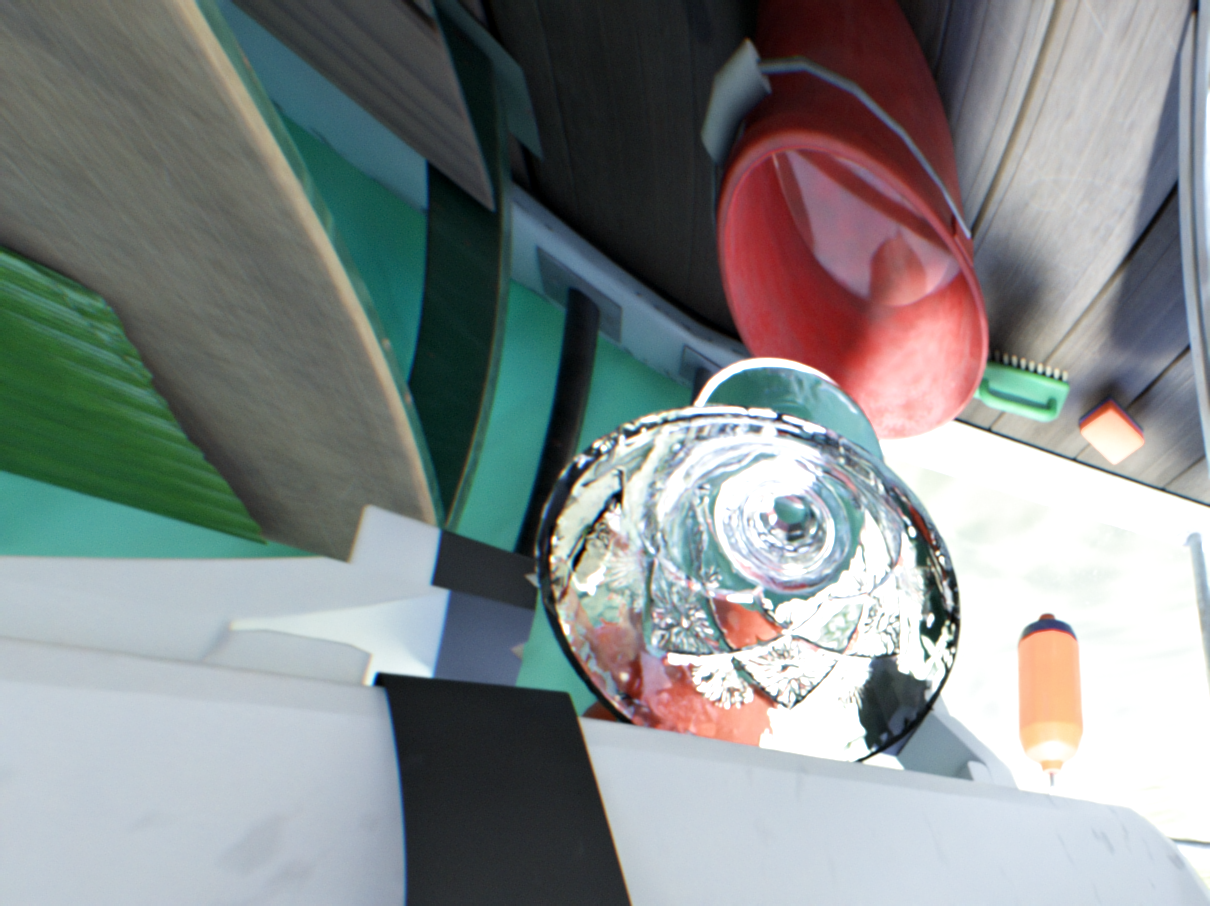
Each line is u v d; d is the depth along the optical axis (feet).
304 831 0.211
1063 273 2.843
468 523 2.613
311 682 0.243
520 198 2.738
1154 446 3.666
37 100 1.239
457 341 2.178
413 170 2.718
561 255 2.786
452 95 2.195
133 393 1.541
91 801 0.205
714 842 0.275
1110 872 0.443
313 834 0.211
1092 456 3.726
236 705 0.228
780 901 0.274
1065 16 2.353
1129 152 2.551
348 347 1.394
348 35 2.186
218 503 1.756
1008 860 0.384
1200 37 2.216
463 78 2.512
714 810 0.285
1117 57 2.407
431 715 0.243
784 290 2.542
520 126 2.680
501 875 0.206
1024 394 3.214
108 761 0.212
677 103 2.549
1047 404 3.239
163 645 0.260
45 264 1.417
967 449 3.482
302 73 2.635
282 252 1.293
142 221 1.319
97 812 0.204
